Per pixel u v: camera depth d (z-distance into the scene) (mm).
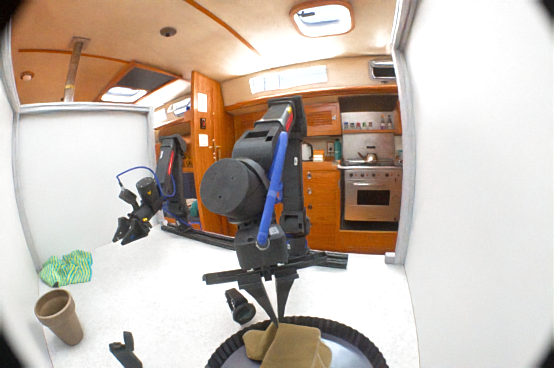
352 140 2121
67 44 487
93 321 224
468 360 69
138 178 809
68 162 462
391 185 1531
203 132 1821
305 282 462
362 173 1583
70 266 346
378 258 533
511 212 82
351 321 310
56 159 407
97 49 739
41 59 395
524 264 53
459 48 127
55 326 106
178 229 773
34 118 277
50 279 250
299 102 448
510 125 78
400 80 396
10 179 175
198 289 431
